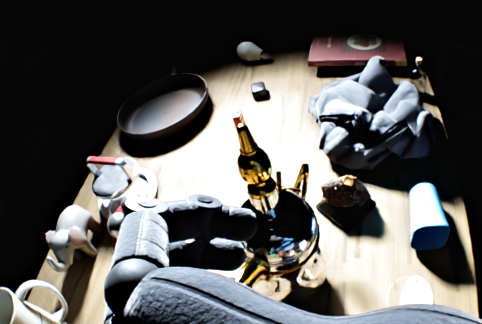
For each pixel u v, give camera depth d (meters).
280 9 2.028
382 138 0.614
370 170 0.634
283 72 0.954
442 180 0.582
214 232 0.146
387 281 0.490
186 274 0.080
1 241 1.517
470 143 1.690
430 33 1.895
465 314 0.058
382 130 0.628
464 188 1.518
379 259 0.520
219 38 3.130
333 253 0.552
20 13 3.210
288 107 0.841
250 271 0.357
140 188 0.766
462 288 0.436
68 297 0.613
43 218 1.996
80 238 0.624
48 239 0.604
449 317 0.057
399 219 0.558
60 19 3.224
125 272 0.085
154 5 2.976
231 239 0.148
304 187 0.530
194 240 0.155
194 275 0.080
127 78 3.266
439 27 1.911
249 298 0.074
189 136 0.861
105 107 2.985
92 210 0.769
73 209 0.653
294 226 0.385
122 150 0.897
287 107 0.842
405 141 0.577
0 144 1.522
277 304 0.075
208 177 0.747
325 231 0.585
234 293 0.075
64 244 0.590
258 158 0.334
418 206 0.505
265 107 0.864
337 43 0.919
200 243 0.154
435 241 0.504
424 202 0.503
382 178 0.627
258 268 0.369
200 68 1.091
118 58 3.506
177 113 0.939
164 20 3.082
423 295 0.343
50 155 1.898
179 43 1.112
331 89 0.743
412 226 0.498
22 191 1.777
